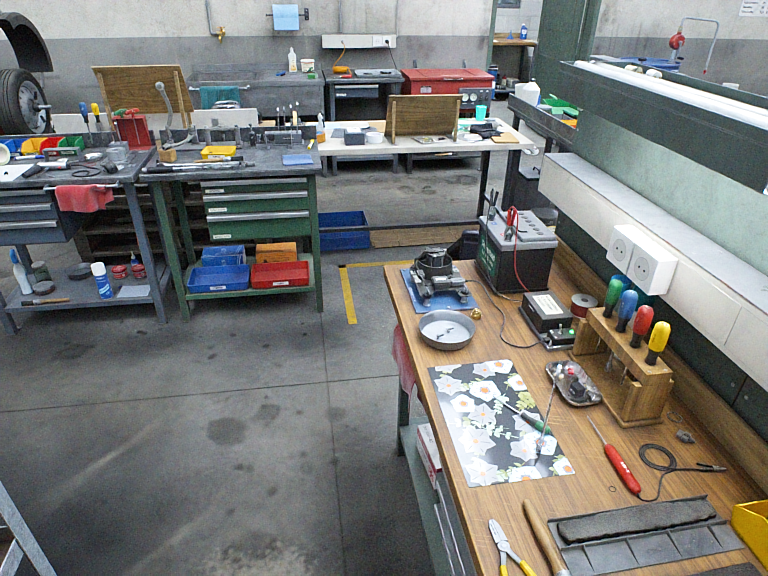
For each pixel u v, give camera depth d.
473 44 5.073
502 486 0.965
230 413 2.283
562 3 5.622
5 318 2.685
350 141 3.145
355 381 2.476
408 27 4.898
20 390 2.381
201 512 1.858
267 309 2.995
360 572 1.679
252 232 2.660
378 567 1.695
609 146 1.404
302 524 1.825
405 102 3.107
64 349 2.648
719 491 0.958
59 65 4.588
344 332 2.814
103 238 3.430
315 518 1.846
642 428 1.094
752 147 0.702
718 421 1.061
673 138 0.854
